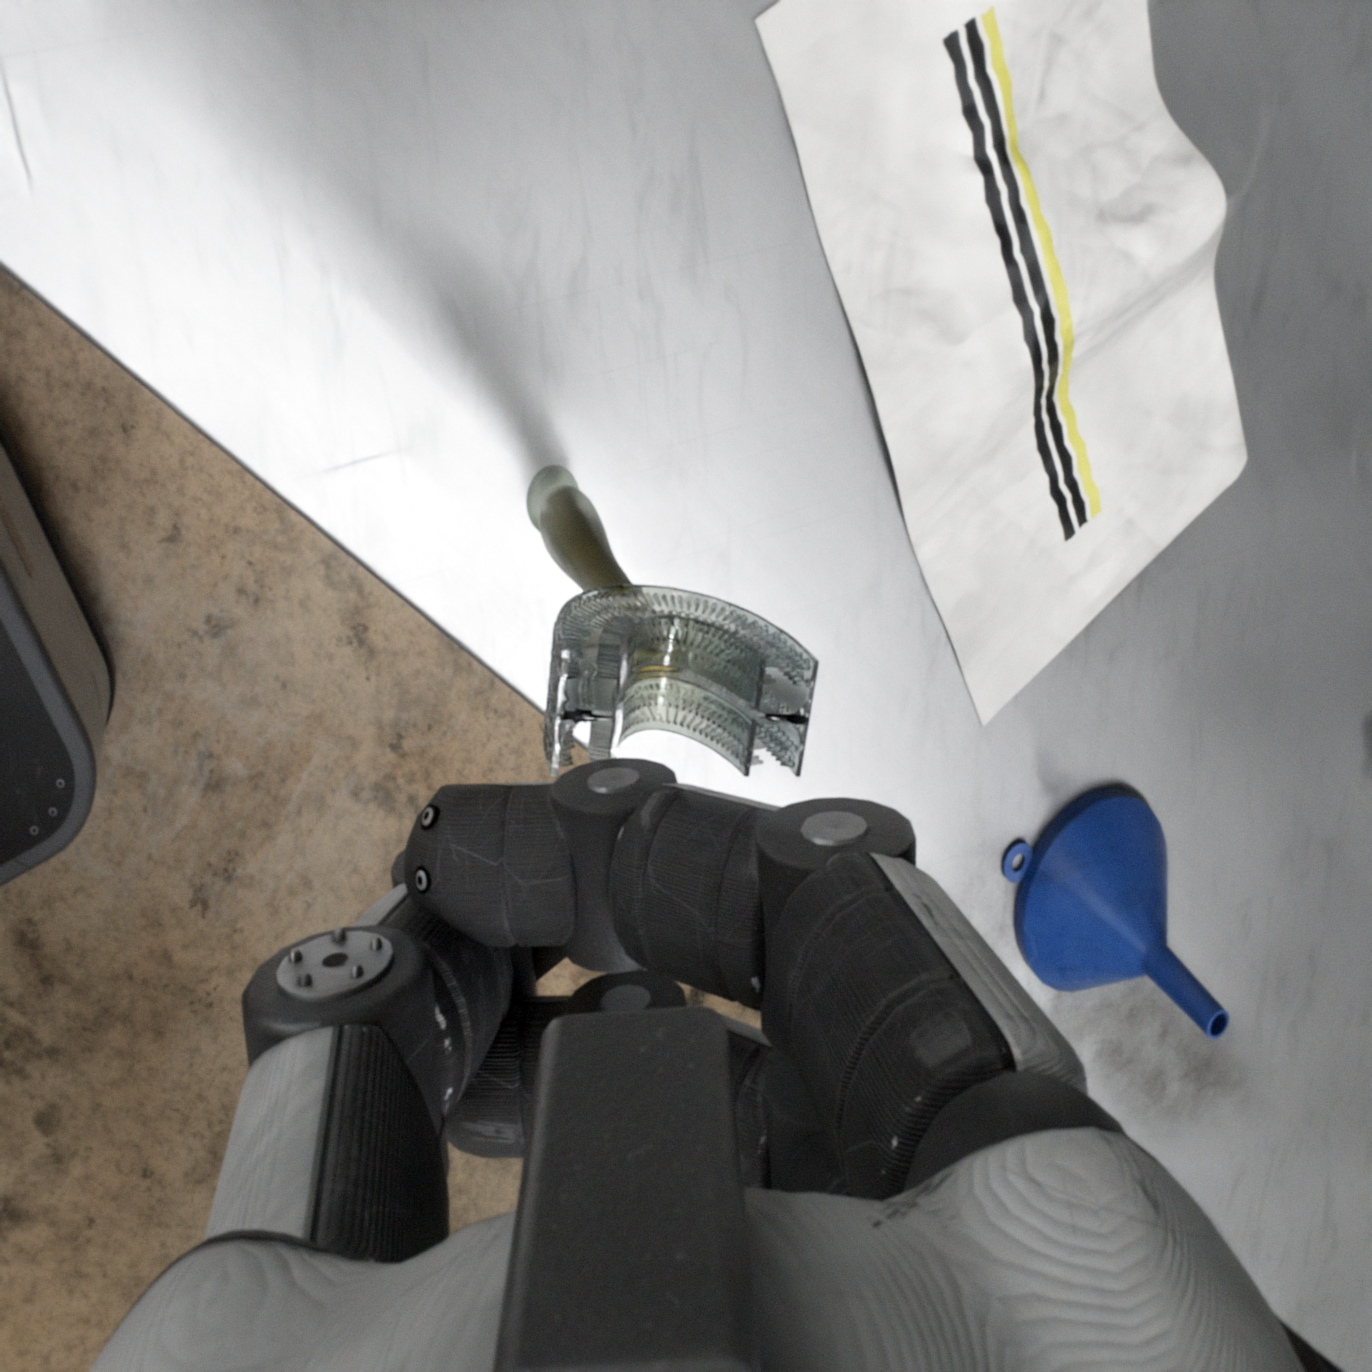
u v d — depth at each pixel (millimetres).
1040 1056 119
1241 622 616
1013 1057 118
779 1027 158
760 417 489
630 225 447
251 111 393
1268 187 537
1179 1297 85
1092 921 599
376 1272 96
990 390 501
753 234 464
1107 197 490
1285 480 596
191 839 1399
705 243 459
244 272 408
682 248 456
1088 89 488
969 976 130
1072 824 607
